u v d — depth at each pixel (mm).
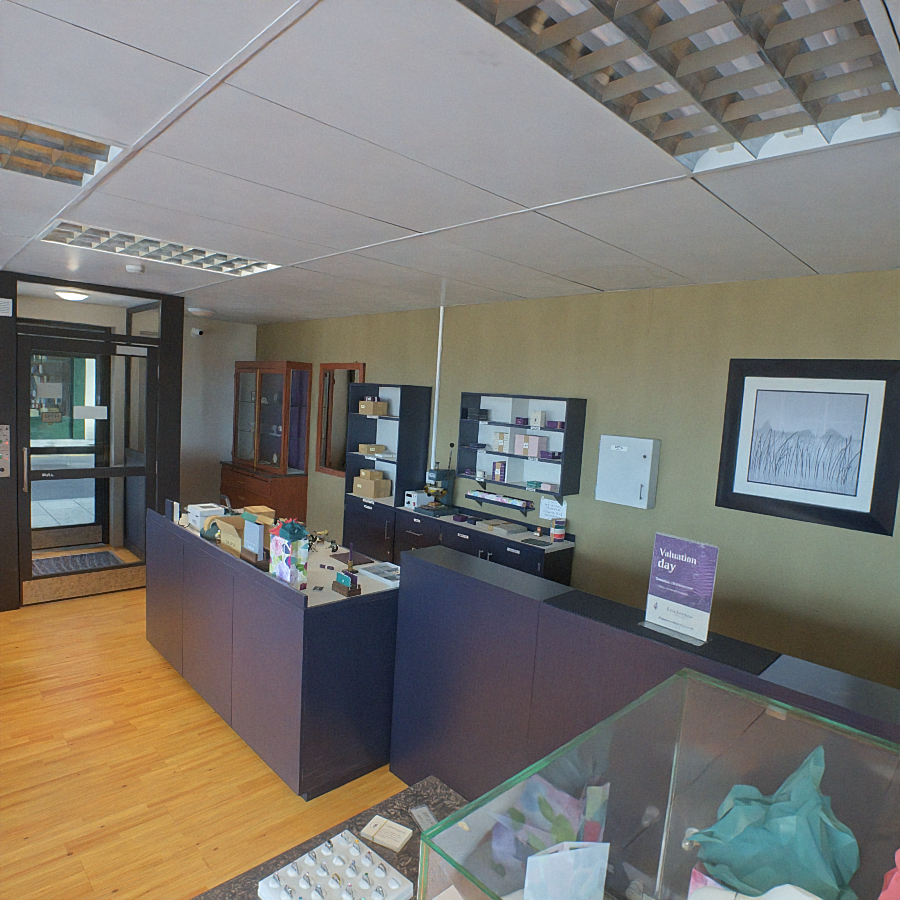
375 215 2375
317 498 6090
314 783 2507
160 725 3012
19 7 1085
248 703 2772
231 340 6793
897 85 1160
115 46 1222
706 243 2444
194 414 6593
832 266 2642
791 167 1629
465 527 4092
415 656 2619
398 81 1323
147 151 1813
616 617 1981
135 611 4489
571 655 2025
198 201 2300
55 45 1218
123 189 2190
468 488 4538
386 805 1233
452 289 3920
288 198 2215
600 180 1848
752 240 2350
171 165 1924
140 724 3005
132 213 2508
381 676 2708
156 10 1093
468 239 2655
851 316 2710
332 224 2536
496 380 4311
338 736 2571
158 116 1561
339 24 1121
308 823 2396
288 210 2365
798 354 2881
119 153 1816
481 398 4408
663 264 2861
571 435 3688
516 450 3996
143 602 4685
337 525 5836
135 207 2419
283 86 1374
